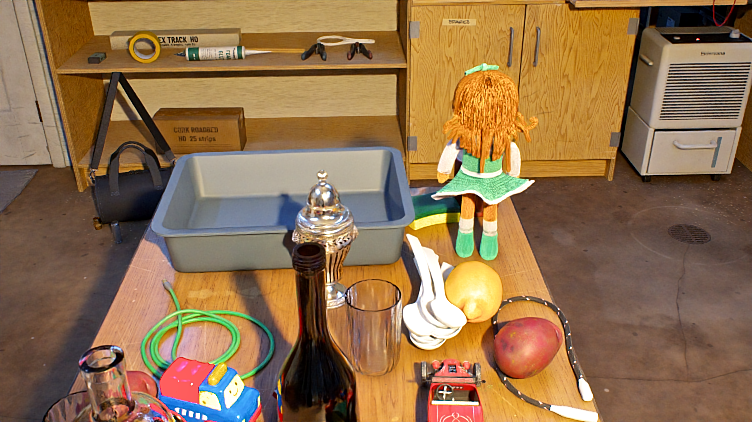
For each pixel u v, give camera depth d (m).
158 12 3.046
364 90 3.235
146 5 3.031
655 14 3.780
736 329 2.132
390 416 0.822
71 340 2.115
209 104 3.245
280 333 0.953
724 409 1.853
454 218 1.196
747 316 2.186
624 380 1.949
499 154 0.998
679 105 2.765
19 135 3.069
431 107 2.778
